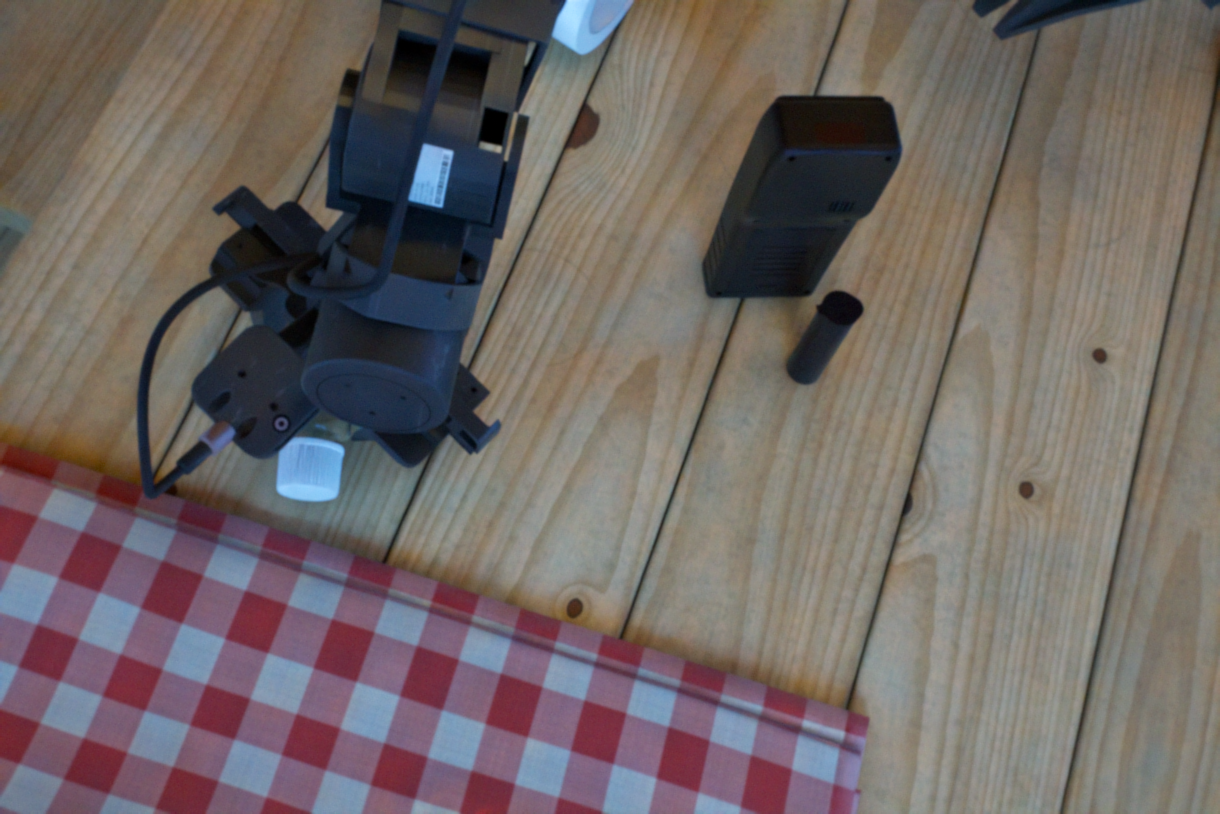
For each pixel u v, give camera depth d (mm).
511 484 908
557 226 981
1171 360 1013
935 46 1084
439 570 881
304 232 847
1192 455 987
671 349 959
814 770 860
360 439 885
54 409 884
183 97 976
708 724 861
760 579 909
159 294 921
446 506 897
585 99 1026
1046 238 1036
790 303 985
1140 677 922
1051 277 1024
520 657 860
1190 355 1017
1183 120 1093
